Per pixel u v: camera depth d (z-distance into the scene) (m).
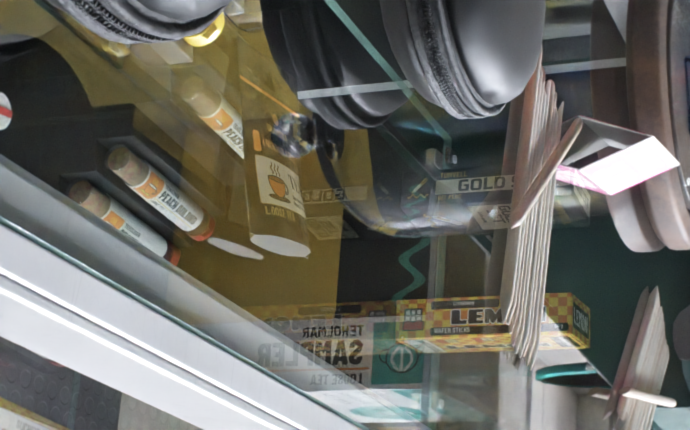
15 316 0.253
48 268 0.252
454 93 0.401
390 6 0.393
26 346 0.273
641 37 0.695
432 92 0.408
